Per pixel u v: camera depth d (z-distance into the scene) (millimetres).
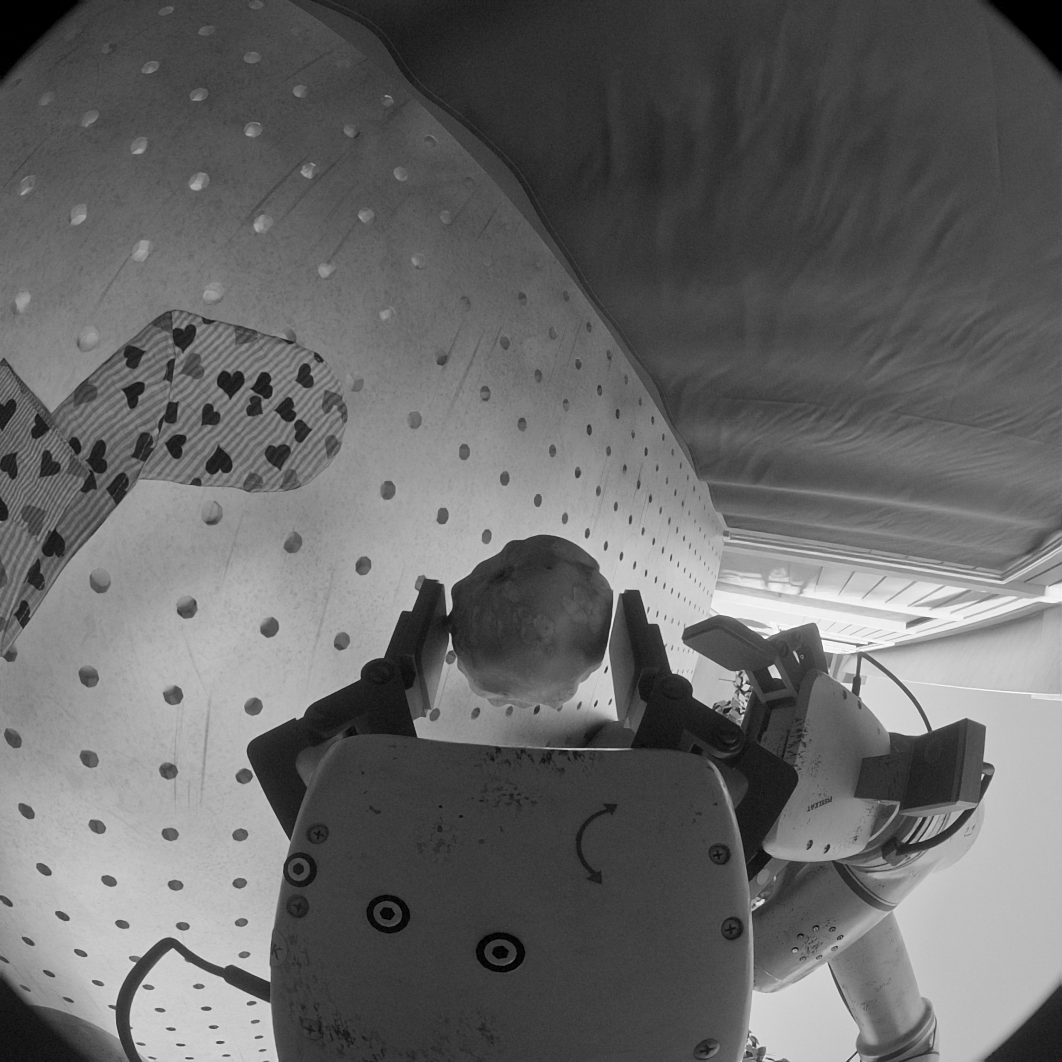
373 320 236
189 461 160
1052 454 256
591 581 144
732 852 66
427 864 63
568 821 74
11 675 78
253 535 198
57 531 103
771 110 163
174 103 81
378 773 82
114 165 75
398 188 223
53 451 94
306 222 182
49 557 99
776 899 228
